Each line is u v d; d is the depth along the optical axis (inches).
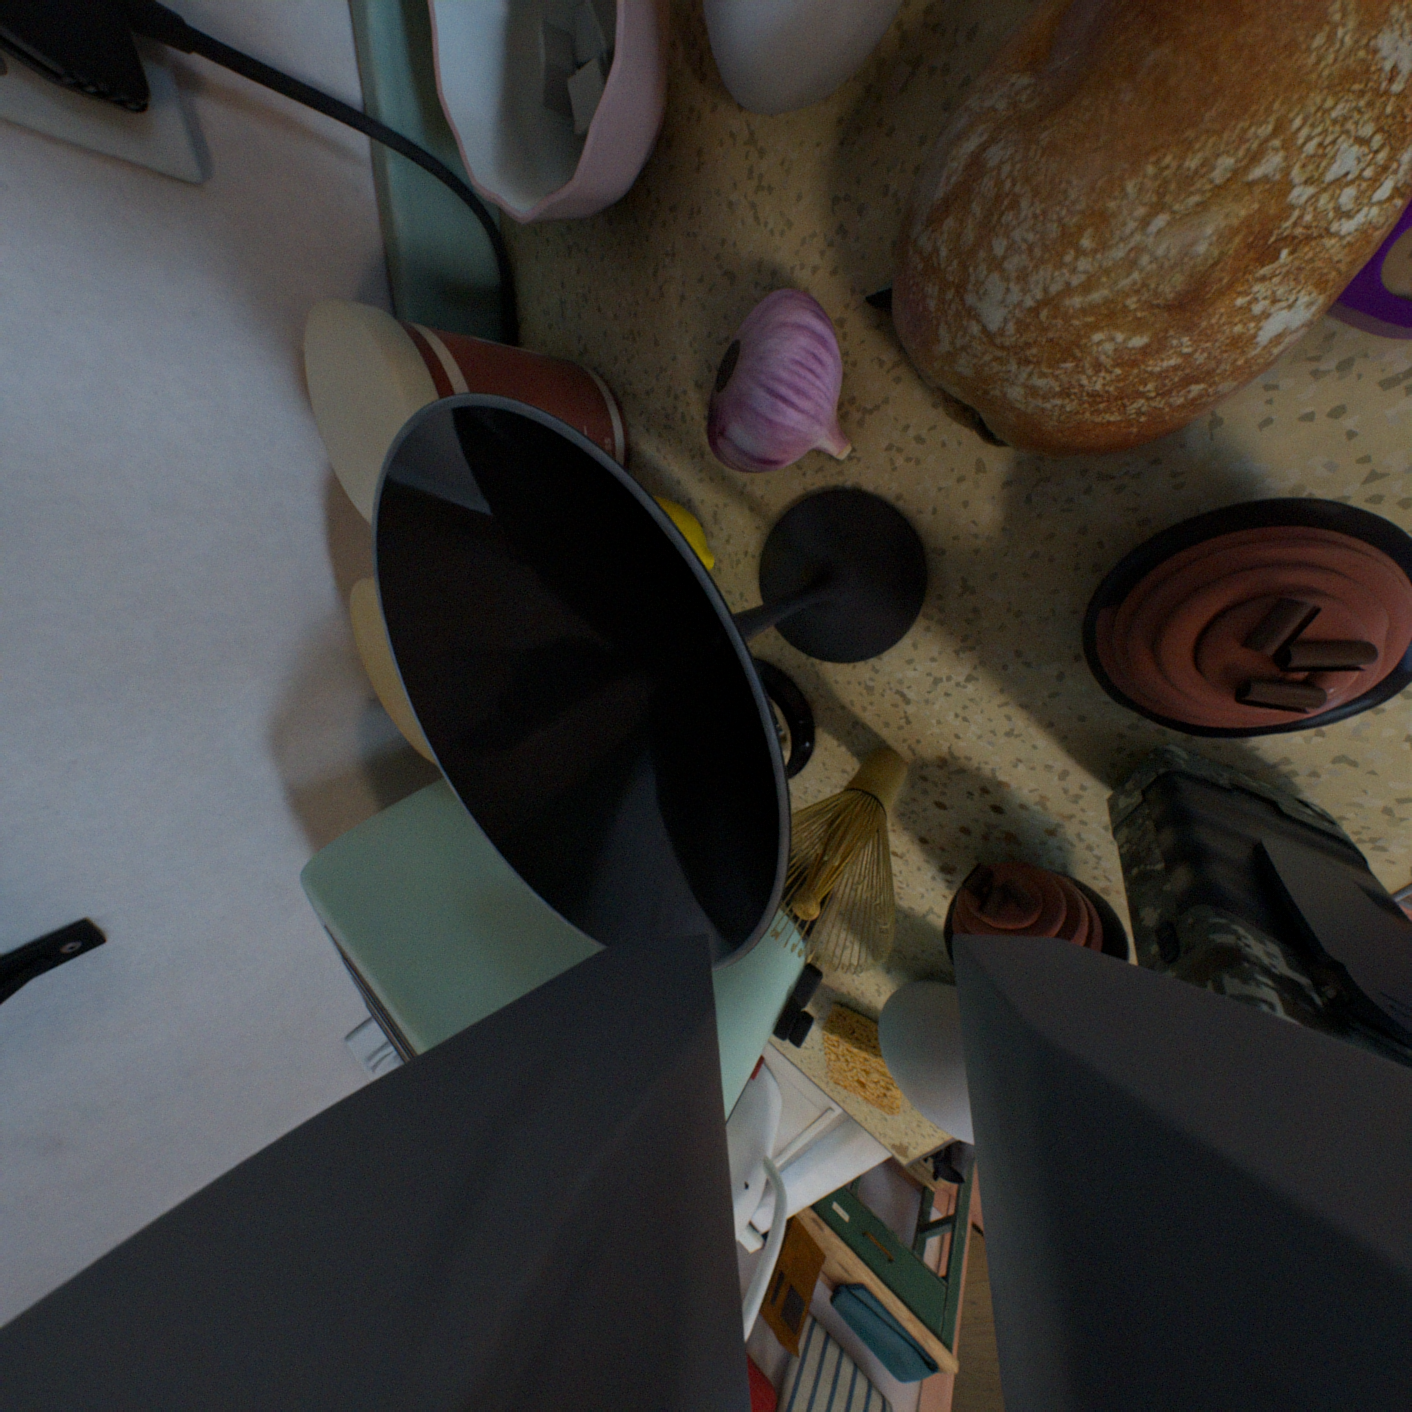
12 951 9.51
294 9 7.13
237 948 13.39
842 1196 56.16
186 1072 13.90
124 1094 12.71
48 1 5.15
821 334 5.81
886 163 6.06
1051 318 3.87
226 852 11.95
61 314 6.74
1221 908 4.02
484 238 9.79
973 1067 2.10
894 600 7.75
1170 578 4.56
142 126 6.39
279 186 7.78
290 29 7.18
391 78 7.76
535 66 7.58
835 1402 50.05
